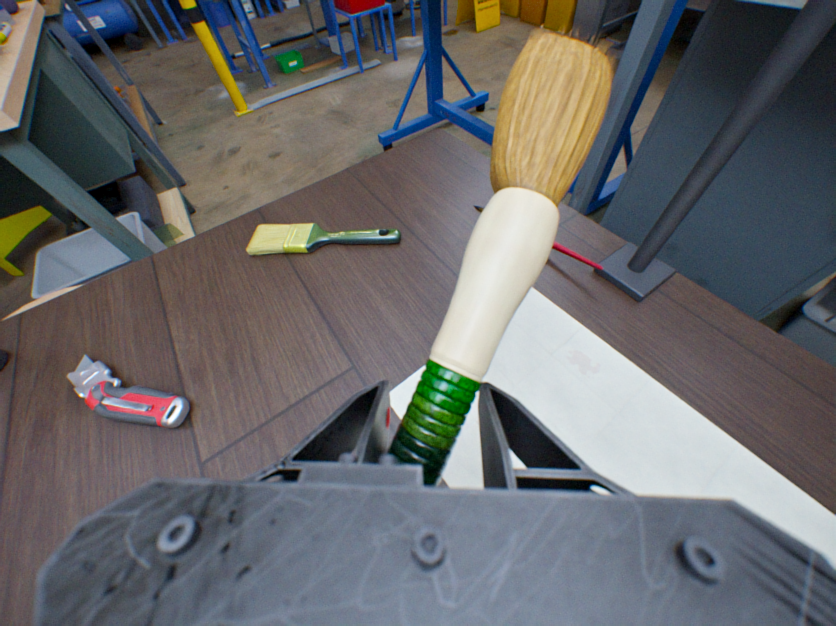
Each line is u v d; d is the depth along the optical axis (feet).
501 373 1.039
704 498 0.170
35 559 0.861
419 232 1.455
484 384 0.390
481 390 0.387
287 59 8.899
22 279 5.083
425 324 1.172
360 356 1.120
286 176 6.126
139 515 0.169
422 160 1.786
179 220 4.751
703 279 3.242
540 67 0.391
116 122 4.265
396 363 1.093
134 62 10.857
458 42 9.365
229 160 6.650
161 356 1.192
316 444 0.328
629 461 0.867
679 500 0.169
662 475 0.843
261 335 1.207
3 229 4.960
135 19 11.310
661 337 1.063
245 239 1.531
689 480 0.832
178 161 6.804
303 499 0.174
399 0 10.924
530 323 1.135
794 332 3.105
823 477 0.814
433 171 1.716
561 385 1.000
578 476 0.283
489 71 8.038
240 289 1.350
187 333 1.243
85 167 3.571
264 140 7.011
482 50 8.858
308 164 6.302
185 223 4.697
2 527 0.912
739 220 2.750
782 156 2.348
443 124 6.737
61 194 2.218
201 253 1.501
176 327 1.264
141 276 1.447
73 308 1.370
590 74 0.388
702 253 3.126
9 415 1.109
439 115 6.362
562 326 1.117
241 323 1.248
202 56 10.632
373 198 1.628
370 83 8.256
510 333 1.119
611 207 3.688
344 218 1.557
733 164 2.598
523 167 0.378
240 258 1.459
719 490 0.815
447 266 1.323
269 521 0.165
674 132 2.820
